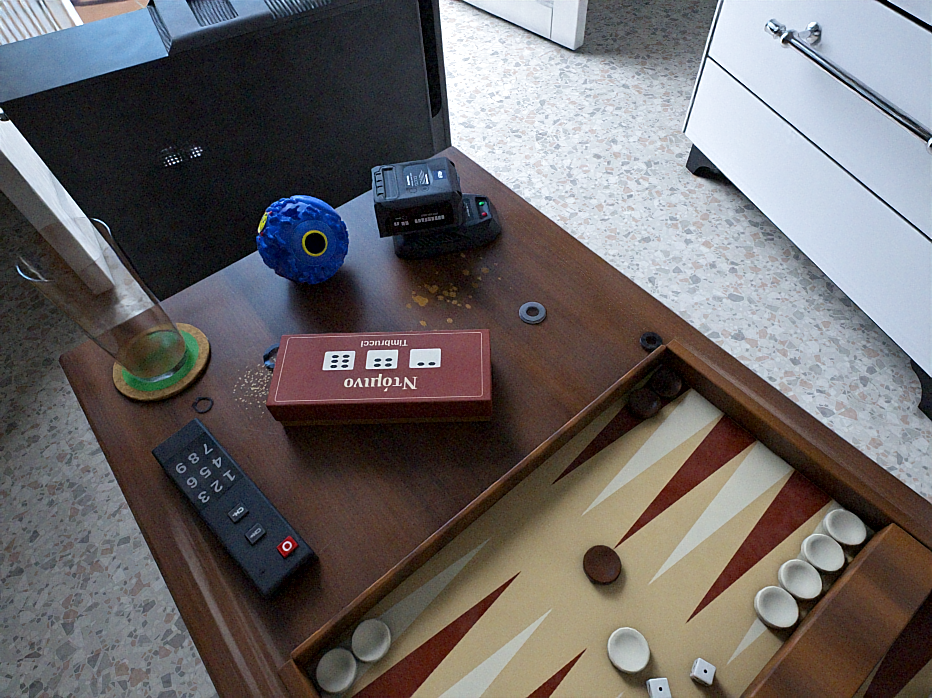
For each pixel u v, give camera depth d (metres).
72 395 1.060
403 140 1.065
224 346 0.582
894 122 0.760
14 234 1.308
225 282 0.630
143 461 0.515
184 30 0.798
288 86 0.897
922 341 0.880
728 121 1.107
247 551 0.446
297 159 0.993
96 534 0.913
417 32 0.932
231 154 0.932
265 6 0.827
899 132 0.809
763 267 1.156
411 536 0.466
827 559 0.429
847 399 0.985
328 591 0.446
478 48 1.660
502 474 0.492
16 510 0.942
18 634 0.837
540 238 0.646
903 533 0.418
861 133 0.862
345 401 0.492
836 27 0.845
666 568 0.436
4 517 0.936
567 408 0.525
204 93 0.848
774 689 0.369
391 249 0.647
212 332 0.592
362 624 0.418
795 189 1.010
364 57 0.921
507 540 0.453
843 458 0.487
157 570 0.877
